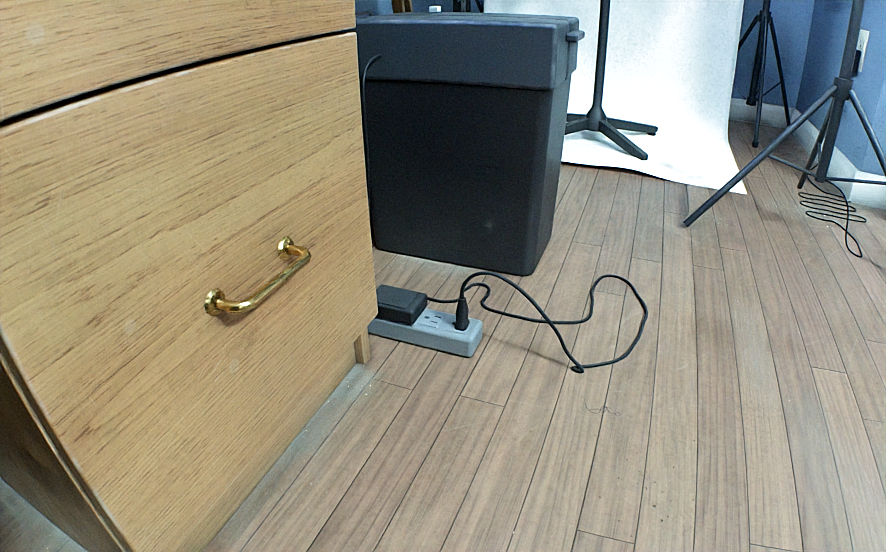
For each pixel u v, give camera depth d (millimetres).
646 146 1523
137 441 312
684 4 1570
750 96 1683
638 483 502
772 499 467
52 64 218
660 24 1627
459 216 849
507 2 1785
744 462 513
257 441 444
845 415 557
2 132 201
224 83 338
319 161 467
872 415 551
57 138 230
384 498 496
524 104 716
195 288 349
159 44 279
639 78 1725
